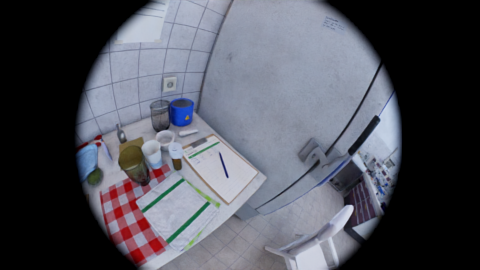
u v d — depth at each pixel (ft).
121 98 1.012
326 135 1.043
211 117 2.298
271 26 0.892
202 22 1.128
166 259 0.415
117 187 0.651
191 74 1.918
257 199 2.230
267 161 1.751
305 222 3.681
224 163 1.590
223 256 2.092
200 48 1.589
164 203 0.856
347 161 1.006
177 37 1.097
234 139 2.068
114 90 0.825
